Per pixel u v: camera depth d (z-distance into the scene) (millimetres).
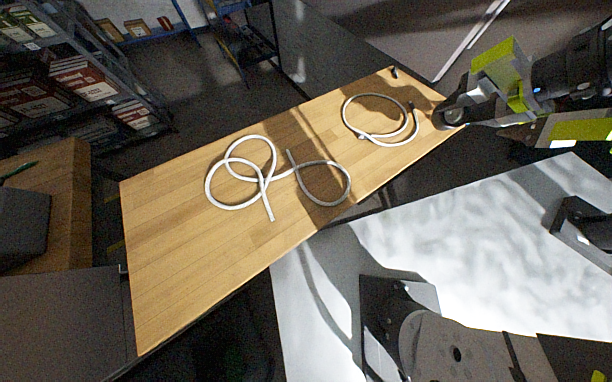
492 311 250
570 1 244
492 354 114
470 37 330
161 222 251
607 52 137
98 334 189
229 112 1888
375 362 211
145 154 1583
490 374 108
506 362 106
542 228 313
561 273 276
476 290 263
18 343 143
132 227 247
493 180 363
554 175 371
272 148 315
